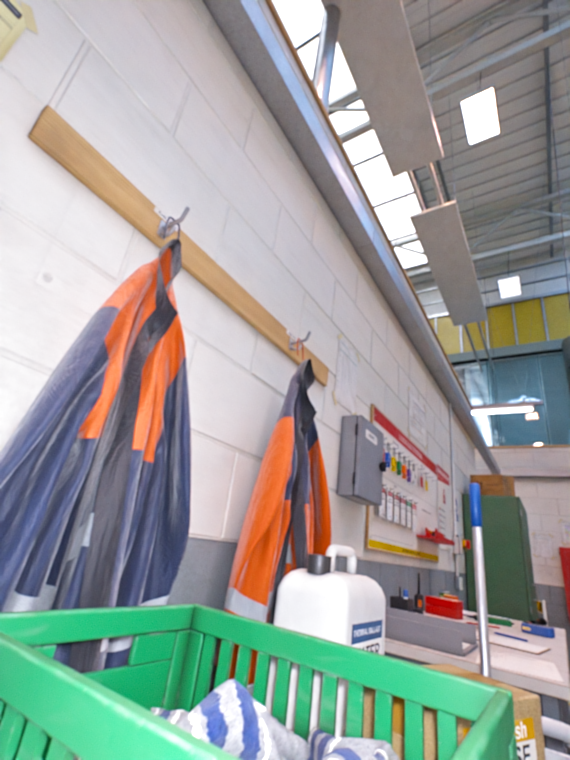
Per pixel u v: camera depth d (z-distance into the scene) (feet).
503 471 19.449
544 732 2.148
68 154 2.338
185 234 3.094
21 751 0.788
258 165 4.246
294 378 3.875
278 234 4.440
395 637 4.181
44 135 2.228
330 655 1.409
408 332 8.571
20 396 2.028
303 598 2.023
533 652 4.534
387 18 11.285
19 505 1.687
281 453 3.230
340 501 4.993
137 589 2.042
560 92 21.237
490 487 11.836
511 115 22.598
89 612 1.404
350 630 1.924
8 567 1.547
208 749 0.594
